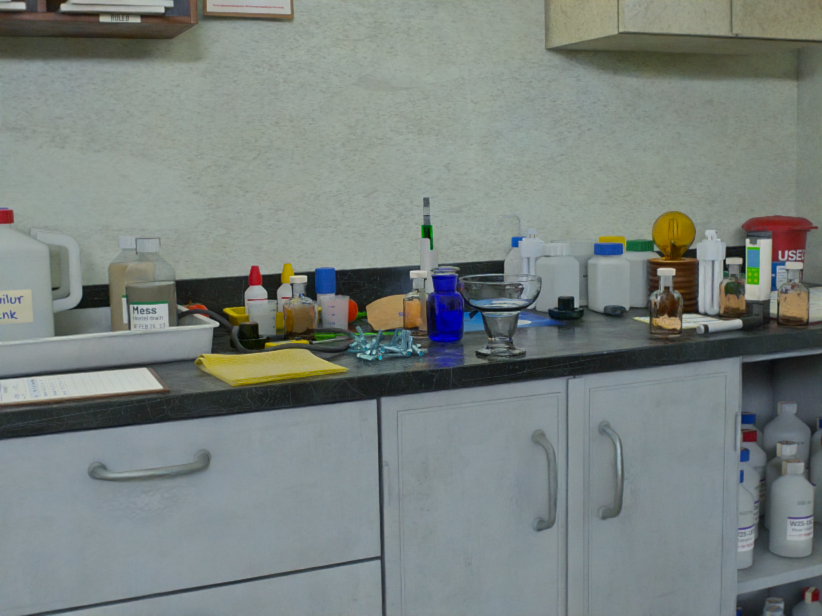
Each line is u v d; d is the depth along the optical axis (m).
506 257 2.143
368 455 1.426
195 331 1.530
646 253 1.988
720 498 1.674
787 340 1.676
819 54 2.323
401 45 2.007
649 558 1.631
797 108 2.396
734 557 1.699
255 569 1.380
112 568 1.306
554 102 2.149
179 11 1.718
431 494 1.469
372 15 1.978
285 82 1.926
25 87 1.753
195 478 1.335
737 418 1.664
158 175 1.855
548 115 2.147
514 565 1.535
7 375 1.431
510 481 1.517
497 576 1.526
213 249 1.907
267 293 1.936
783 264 2.143
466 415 1.478
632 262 1.987
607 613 1.611
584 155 2.190
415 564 1.471
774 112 2.373
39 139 1.771
